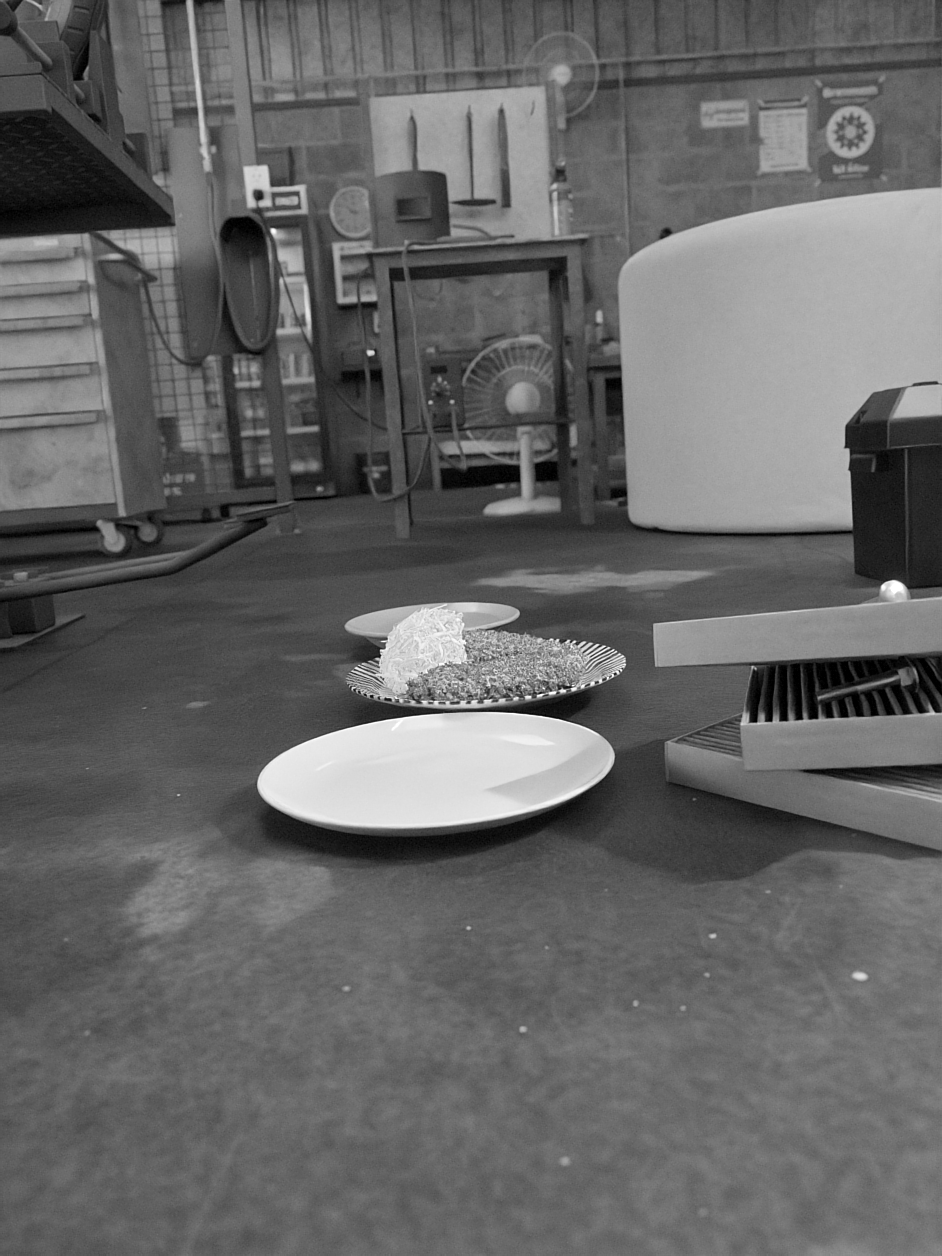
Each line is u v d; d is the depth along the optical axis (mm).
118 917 554
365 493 6418
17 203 1725
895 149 6379
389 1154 350
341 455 6577
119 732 951
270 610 1667
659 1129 353
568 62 5875
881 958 454
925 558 1407
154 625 1597
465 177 3196
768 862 563
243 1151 357
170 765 832
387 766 767
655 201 6379
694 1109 362
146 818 709
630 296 2471
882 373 2067
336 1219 322
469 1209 322
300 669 1177
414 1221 319
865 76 6299
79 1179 349
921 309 2036
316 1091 388
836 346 2083
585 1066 391
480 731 821
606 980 452
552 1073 389
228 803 728
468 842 623
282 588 1947
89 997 471
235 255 3217
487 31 6228
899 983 433
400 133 3167
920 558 1406
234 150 3164
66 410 2821
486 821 599
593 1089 377
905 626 565
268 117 6216
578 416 2868
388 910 538
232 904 559
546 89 3147
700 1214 313
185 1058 416
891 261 2027
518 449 6166
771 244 2104
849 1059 384
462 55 6246
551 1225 313
